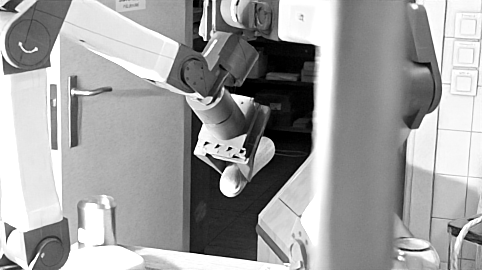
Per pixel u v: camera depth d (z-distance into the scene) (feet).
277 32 3.907
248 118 4.535
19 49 3.501
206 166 13.371
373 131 0.746
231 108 4.348
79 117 8.459
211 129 4.433
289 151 21.435
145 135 9.815
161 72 3.995
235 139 4.507
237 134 4.505
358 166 0.751
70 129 8.295
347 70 0.739
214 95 4.231
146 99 9.756
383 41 0.732
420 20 3.368
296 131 22.081
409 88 3.278
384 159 0.752
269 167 19.897
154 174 10.124
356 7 0.725
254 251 14.484
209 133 4.566
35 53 3.547
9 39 3.468
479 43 9.616
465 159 9.913
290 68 23.754
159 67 3.988
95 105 8.722
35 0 3.516
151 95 9.863
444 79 9.818
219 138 4.515
